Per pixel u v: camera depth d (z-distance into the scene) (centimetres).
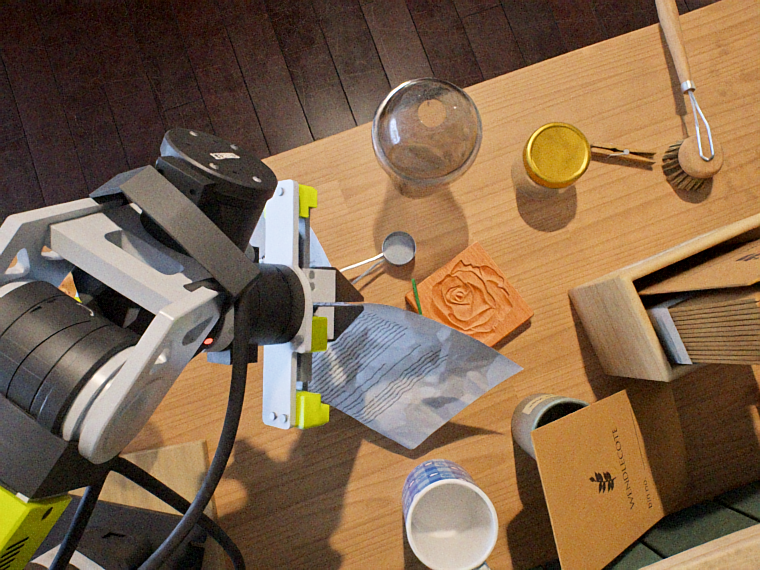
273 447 59.4
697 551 30.3
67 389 20.7
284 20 158.3
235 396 25.6
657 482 54.1
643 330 47.7
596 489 47.7
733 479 58.9
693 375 59.9
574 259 61.1
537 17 158.1
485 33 157.7
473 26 157.9
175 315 21.7
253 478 59.2
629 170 62.0
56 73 157.3
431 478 51.6
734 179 61.8
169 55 157.6
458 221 61.5
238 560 35.2
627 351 52.3
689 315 42.7
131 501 57.4
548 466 44.4
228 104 156.2
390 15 158.3
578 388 59.8
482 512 54.5
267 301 32.9
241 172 26.6
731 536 30.6
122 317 26.3
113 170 154.7
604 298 52.5
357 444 59.4
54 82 157.1
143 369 21.4
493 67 156.8
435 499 58.3
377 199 61.8
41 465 20.9
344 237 61.4
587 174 61.9
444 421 55.4
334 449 59.4
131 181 23.6
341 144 62.4
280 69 157.1
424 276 61.0
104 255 23.5
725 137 62.3
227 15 158.6
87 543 51.8
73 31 158.4
